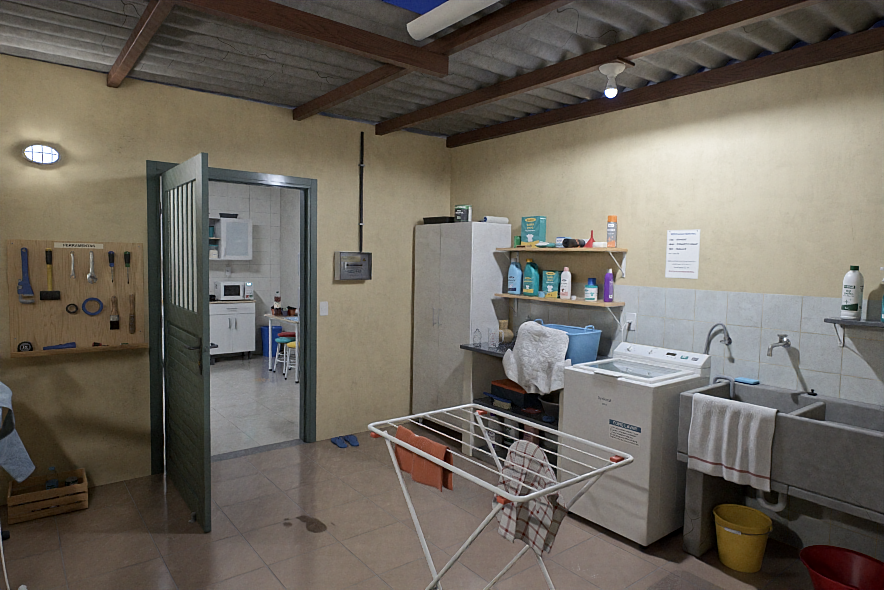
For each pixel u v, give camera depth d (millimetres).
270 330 7389
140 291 3749
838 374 2888
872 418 2688
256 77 3664
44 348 3381
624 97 3765
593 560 2893
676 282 3575
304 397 4607
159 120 3767
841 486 2360
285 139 4320
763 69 3074
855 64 2796
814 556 2767
